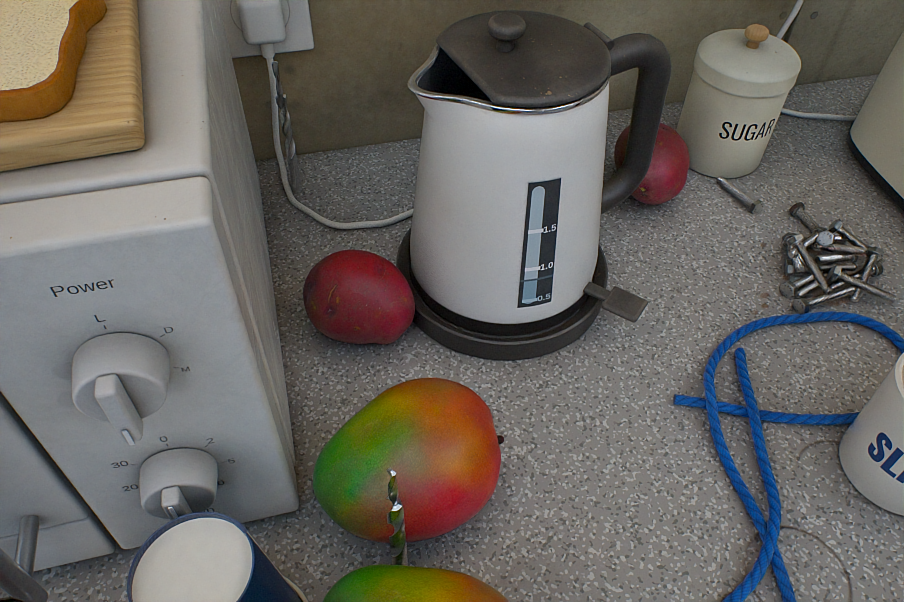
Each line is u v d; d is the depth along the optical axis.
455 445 0.432
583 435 0.531
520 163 0.464
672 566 0.466
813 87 0.859
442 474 0.426
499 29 0.448
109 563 0.461
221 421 0.380
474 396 0.468
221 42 0.514
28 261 0.277
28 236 0.276
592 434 0.532
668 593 0.455
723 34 0.698
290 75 0.690
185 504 0.379
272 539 0.474
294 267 0.642
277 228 0.676
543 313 0.559
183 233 0.286
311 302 0.553
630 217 0.695
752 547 0.476
